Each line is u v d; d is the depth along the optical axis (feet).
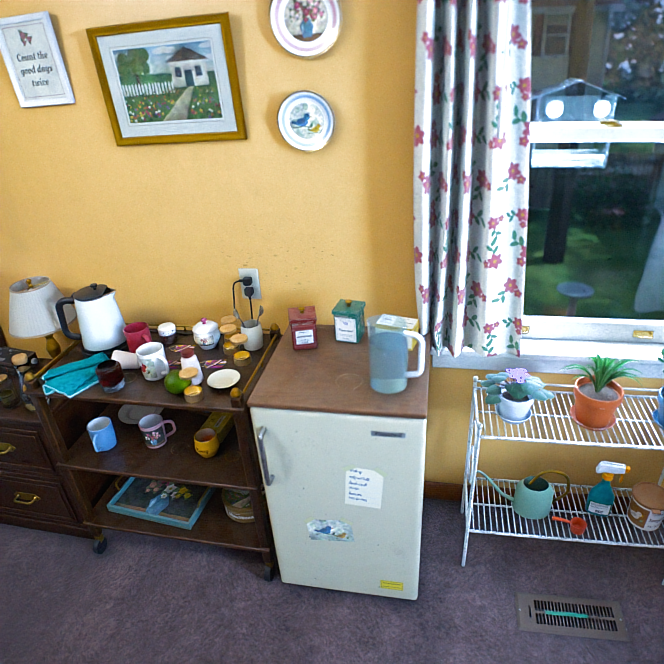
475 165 4.552
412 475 4.504
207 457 5.577
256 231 5.452
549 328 5.568
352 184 5.010
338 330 5.176
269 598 5.709
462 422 6.181
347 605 5.582
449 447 6.411
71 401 6.060
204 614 5.573
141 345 5.173
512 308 5.033
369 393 4.436
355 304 5.161
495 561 5.940
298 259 5.522
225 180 5.233
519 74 4.087
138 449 5.774
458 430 6.253
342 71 4.518
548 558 5.916
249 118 4.877
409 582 5.269
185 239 5.660
